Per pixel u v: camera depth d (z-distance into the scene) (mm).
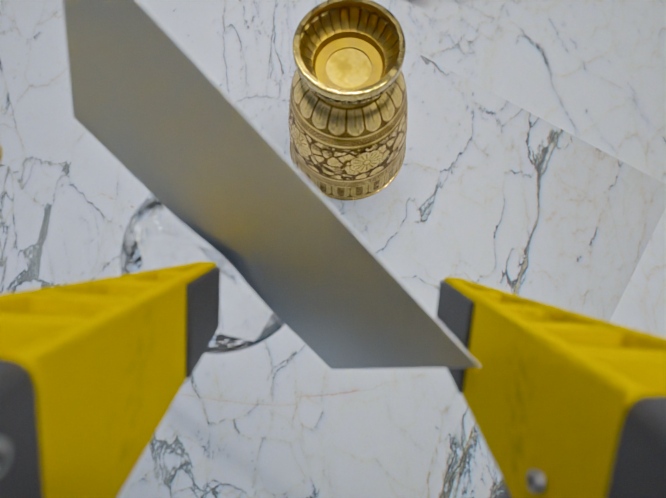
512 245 303
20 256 306
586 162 315
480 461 274
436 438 277
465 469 273
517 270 299
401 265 301
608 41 335
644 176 312
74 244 308
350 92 207
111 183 317
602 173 313
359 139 242
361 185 291
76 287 68
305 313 103
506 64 332
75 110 101
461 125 322
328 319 98
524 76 330
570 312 73
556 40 336
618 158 315
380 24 225
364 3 218
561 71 331
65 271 304
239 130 67
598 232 304
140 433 63
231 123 67
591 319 69
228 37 341
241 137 68
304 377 286
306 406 283
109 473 54
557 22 340
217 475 275
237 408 283
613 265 299
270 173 71
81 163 320
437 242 304
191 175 88
